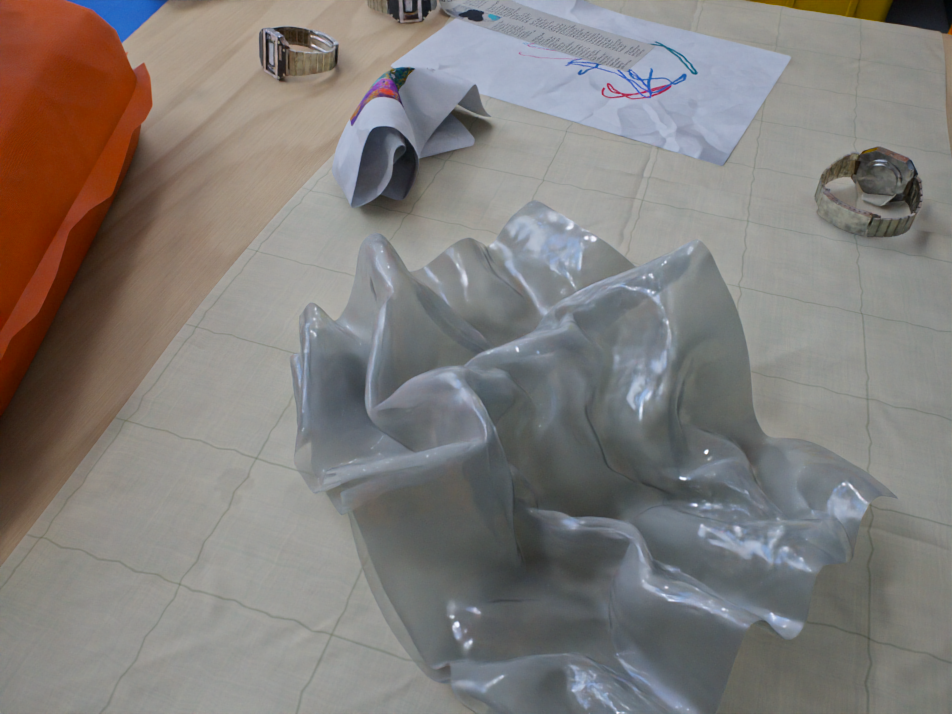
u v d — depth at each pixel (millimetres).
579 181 577
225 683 322
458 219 542
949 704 323
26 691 318
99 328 462
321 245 519
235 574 356
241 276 496
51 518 373
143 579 353
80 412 419
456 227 536
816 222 549
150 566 357
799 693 325
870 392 441
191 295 484
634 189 572
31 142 432
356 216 542
